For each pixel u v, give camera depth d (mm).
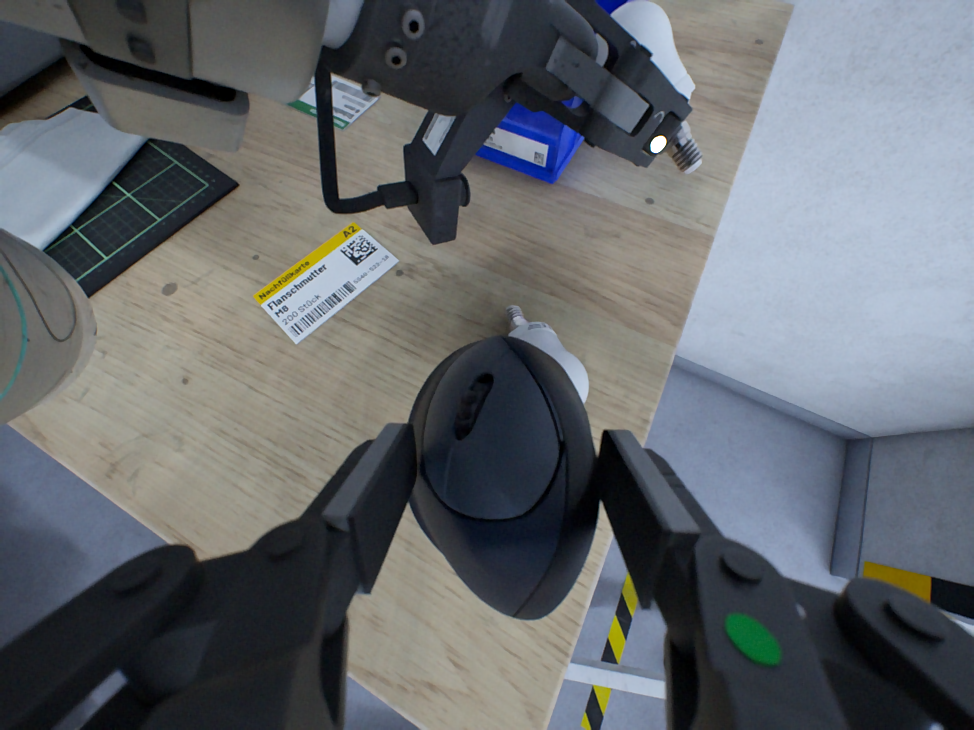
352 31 85
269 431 203
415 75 95
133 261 250
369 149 290
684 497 68
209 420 206
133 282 245
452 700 155
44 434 206
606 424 199
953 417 775
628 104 99
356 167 282
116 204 270
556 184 270
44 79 339
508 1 86
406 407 206
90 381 218
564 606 167
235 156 291
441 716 153
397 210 264
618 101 98
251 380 215
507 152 267
